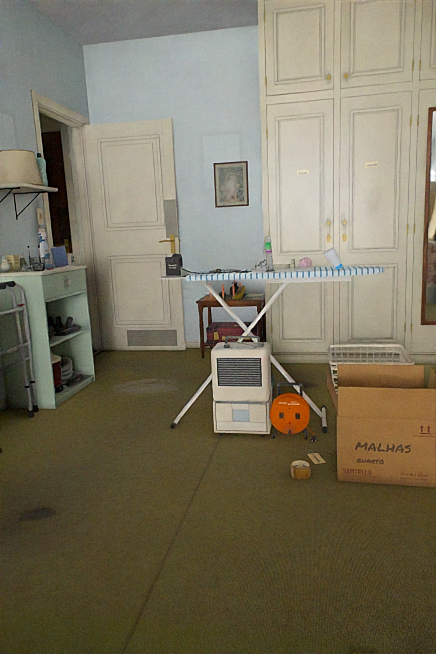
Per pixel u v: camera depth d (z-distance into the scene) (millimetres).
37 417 3166
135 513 2016
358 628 1399
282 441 2638
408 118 3661
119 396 3507
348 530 1843
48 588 1613
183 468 2383
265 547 1764
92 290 4889
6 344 3287
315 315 4039
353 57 3646
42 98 3866
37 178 3242
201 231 4703
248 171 4527
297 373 3877
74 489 2233
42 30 3911
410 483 2139
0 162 3178
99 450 2629
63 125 4737
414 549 1724
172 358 4526
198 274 2739
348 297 3970
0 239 3341
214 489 2175
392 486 2140
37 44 3836
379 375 2390
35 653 1367
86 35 4368
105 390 3661
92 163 4613
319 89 3729
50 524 1970
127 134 4508
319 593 1535
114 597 1557
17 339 3266
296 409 2641
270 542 1791
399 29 3569
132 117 4621
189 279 2703
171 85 4508
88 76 4624
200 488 2189
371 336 3992
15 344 3275
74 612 1505
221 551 1753
